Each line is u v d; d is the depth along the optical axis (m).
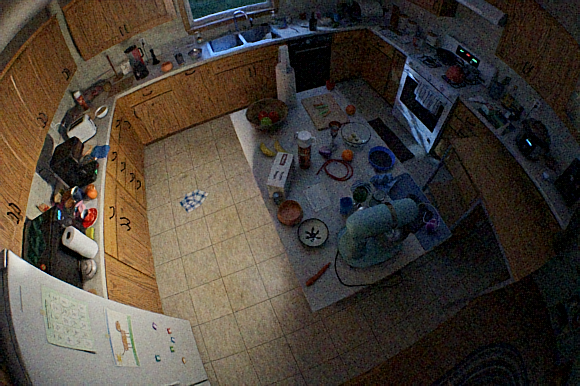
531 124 1.414
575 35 0.585
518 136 1.587
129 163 2.227
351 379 1.618
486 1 1.356
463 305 1.843
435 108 2.226
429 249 1.236
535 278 1.711
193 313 1.929
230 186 2.598
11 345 0.218
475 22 1.822
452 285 1.952
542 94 1.290
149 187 2.637
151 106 2.506
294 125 1.744
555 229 1.315
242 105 3.077
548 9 0.793
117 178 1.871
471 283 1.939
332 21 2.761
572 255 1.203
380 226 0.971
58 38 1.337
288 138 1.679
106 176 1.680
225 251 2.227
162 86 2.383
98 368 0.627
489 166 1.425
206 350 1.765
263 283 2.067
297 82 3.137
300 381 1.634
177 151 2.903
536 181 1.437
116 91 2.222
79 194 1.438
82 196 1.470
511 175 1.381
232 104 3.009
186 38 2.561
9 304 0.309
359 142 1.590
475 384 1.425
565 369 0.866
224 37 2.664
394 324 1.830
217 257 2.198
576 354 0.688
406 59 2.421
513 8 1.114
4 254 0.379
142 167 2.571
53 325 0.508
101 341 0.744
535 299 1.724
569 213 1.253
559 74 1.011
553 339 1.385
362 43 2.979
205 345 1.787
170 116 2.731
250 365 1.708
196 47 2.558
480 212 1.800
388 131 2.937
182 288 2.045
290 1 2.685
